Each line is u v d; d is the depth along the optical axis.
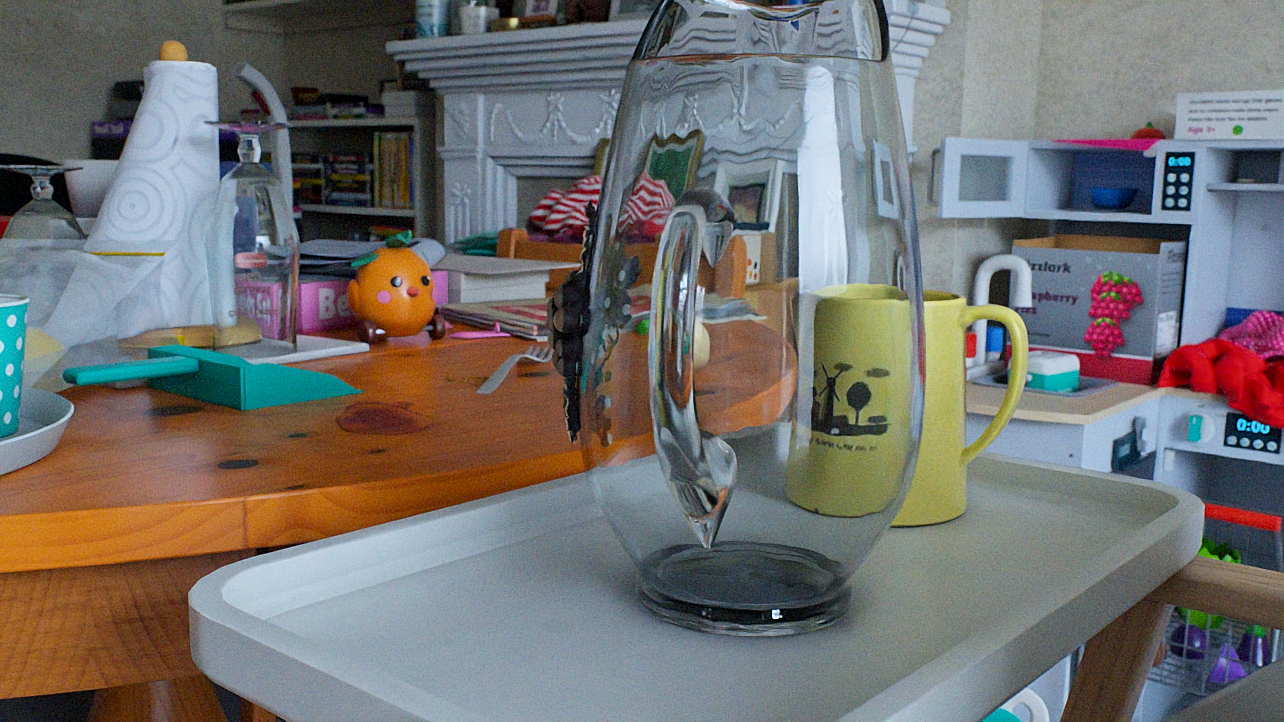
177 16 3.431
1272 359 1.832
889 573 0.551
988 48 2.040
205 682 1.206
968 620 0.494
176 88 1.018
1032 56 2.180
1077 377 1.828
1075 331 1.883
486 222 2.665
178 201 1.017
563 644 0.461
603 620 0.486
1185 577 0.587
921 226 2.061
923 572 0.553
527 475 0.688
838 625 0.486
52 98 3.193
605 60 2.314
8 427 0.701
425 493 0.648
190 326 1.043
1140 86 2.091
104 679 0.641
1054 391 1.732
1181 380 1.800
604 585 0.528
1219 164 1.893
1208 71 2.018
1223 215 1.942
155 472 0.641
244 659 0.417
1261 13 1.958
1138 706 1.904
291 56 3.692
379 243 1.318
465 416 0.803
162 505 0.582
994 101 2.080
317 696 0.390
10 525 0.559
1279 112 1.753
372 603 0.501
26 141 3.155
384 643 0.459
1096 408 1.629
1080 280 1.869
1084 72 2.151
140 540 0.580
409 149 2.969
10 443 0.618
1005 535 0.613
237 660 0.420
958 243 2.035
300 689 0.396
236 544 0.599
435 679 0.427
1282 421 1.699
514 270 1.367
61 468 0.646
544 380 0.948
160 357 0.870
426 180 2.954
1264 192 1.959
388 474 0.646
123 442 0.709
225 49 3.554
